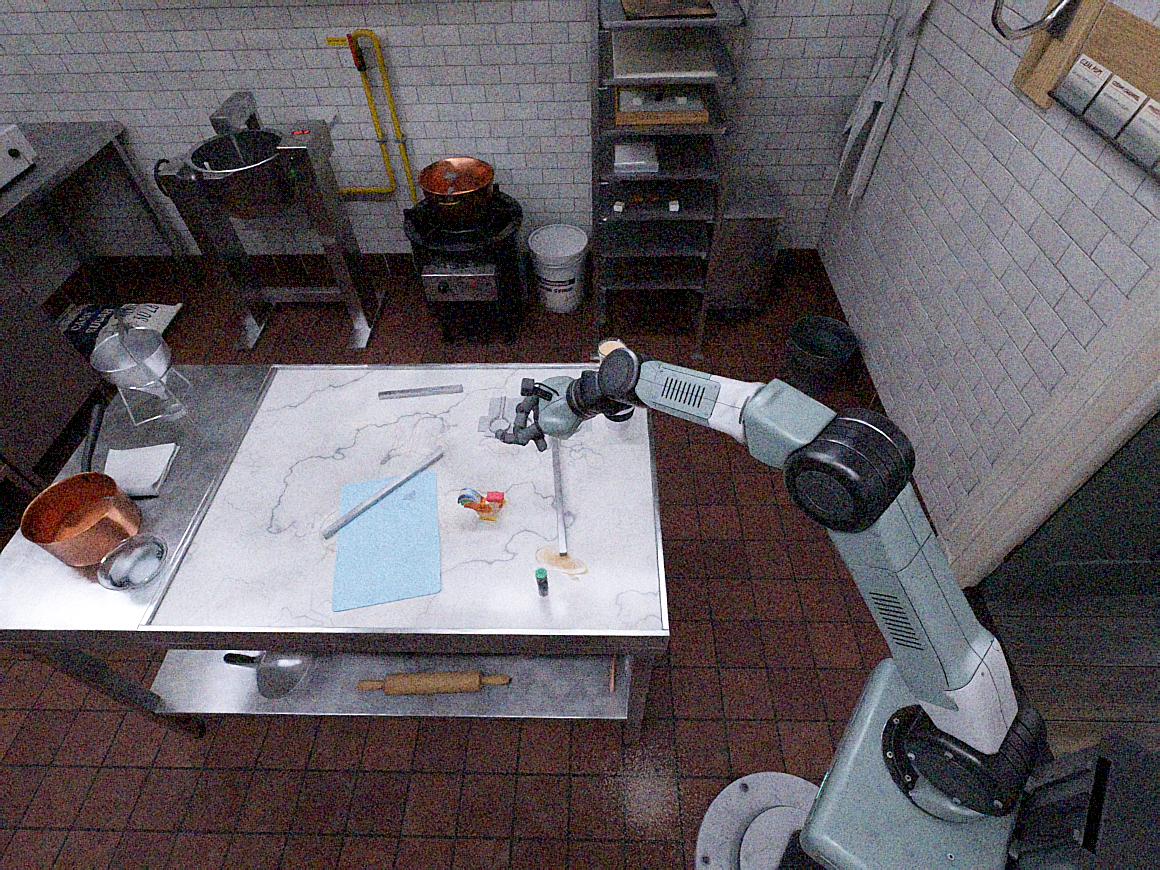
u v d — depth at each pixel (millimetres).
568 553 1288
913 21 2154
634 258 2864
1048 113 1594
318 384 1646
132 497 1398
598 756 1826
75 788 1805
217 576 1273
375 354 3050
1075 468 1611
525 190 3077
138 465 1444
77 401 2608
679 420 2707
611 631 1161
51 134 2744
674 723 1883
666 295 3308
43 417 2449
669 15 1987
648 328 3129
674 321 3162
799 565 2225
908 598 614
